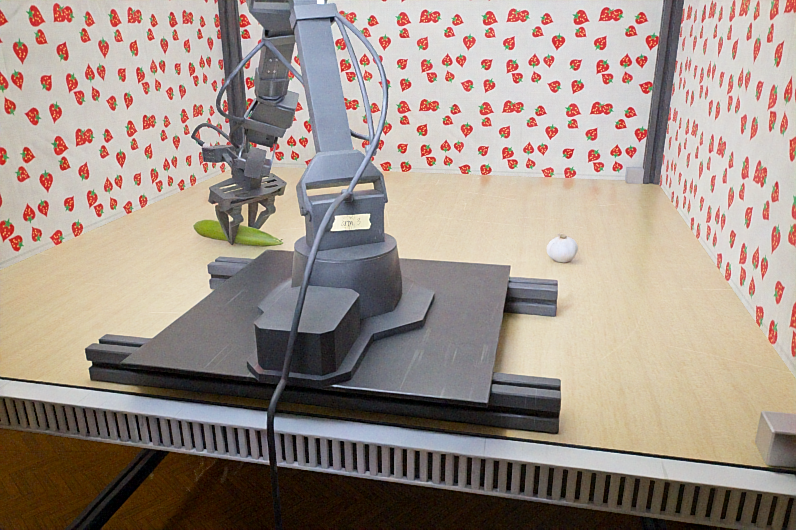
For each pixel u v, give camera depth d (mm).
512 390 627
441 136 1745
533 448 612
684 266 1069
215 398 693
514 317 884
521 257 1116
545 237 1223
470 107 1703
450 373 647
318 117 753
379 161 1806
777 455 575
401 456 624
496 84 1670
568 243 1072
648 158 1615
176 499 1657
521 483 608
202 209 1432
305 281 605
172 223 1328
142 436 686
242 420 659
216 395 699
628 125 1636
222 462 1798
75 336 837
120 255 1140
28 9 1095
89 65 1250
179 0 1536
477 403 599
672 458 596
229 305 811
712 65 1187
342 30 765
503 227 1287
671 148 1510
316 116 752
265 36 895
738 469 581
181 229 1288
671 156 1504
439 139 1749
